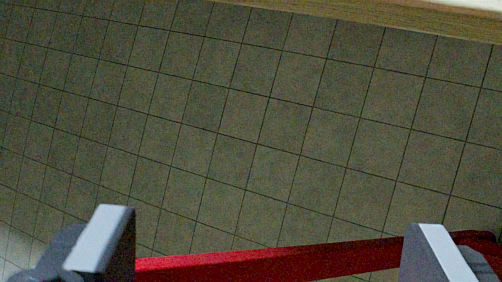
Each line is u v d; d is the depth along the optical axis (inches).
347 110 54.50
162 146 61.90
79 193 66.18
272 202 56.84
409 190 52.14
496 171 49.62
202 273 26.64
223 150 59.07
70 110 67.30
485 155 49.99
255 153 57.73
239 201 58.16
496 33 40.62
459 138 50.81
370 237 53.21
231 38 59.37
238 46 59.02
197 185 60.05
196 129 60.38
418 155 51.99
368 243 37.24
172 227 61.01
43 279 4.30
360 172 53.79
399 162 52.56
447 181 51.01
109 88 65.11
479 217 49.95
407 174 52.26
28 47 70.83
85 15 67.25
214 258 27.89
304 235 55.50
